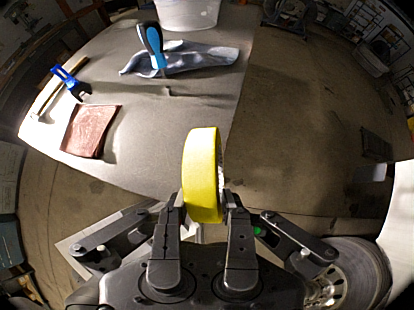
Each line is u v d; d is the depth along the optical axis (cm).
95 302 10.6
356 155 119.8
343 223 101.0
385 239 24.0
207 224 105.4
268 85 137.4
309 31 191.9
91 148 30.4
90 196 108.6
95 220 103.2
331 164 117.3
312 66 151.6
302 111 130.6
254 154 119.3
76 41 139.1
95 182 111.9
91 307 8.4
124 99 35.0
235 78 36.9
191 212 11.0
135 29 45.7
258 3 211.7
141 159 31.3
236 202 11.0
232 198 11.0
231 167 116.6
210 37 42.5
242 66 38.2
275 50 156.0
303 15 121.0
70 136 31.9
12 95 85.7
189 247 5.9
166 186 29.9
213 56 35.3
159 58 21.0
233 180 114.1
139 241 7.7
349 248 46.2
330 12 148.5
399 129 134.7
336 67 157.5
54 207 103.3
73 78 35.6
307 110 131.2
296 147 121.1
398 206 26.5
